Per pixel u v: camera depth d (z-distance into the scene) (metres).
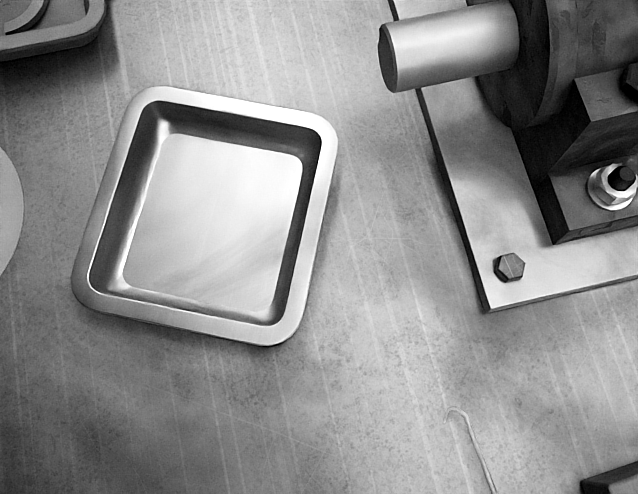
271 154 0.381
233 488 0.326
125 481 0.327
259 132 0.378
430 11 0.400
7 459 0.330
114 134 0.387
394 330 0.350
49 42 0.375
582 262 0.350
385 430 0.334
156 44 0.407
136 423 0.336
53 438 0.333
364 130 0.388
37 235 0.368
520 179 0.365
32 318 0.353
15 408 0.338
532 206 0.360
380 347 0.348
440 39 0.305
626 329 0.350
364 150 0.384
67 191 0.376
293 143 0.379
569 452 0.331
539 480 0.327
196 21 0.412
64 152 0.384
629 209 0.332
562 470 0.328
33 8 0.405
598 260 0.350
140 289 0.355
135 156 0.368
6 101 0.394
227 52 0.405
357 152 0.383
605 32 0.281
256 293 0.355
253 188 0.374
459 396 0.340
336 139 0.362
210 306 0.352
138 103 0.369
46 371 0.344
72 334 0.350
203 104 0.369
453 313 0.353
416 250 0.365
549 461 0.329
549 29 0.277
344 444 0.332
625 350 0.347
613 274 0.348
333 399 0.339
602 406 0.338
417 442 0.332
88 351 0.347
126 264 0.360
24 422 0.336
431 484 0.326
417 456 0.330
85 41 0.397
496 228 0.356
